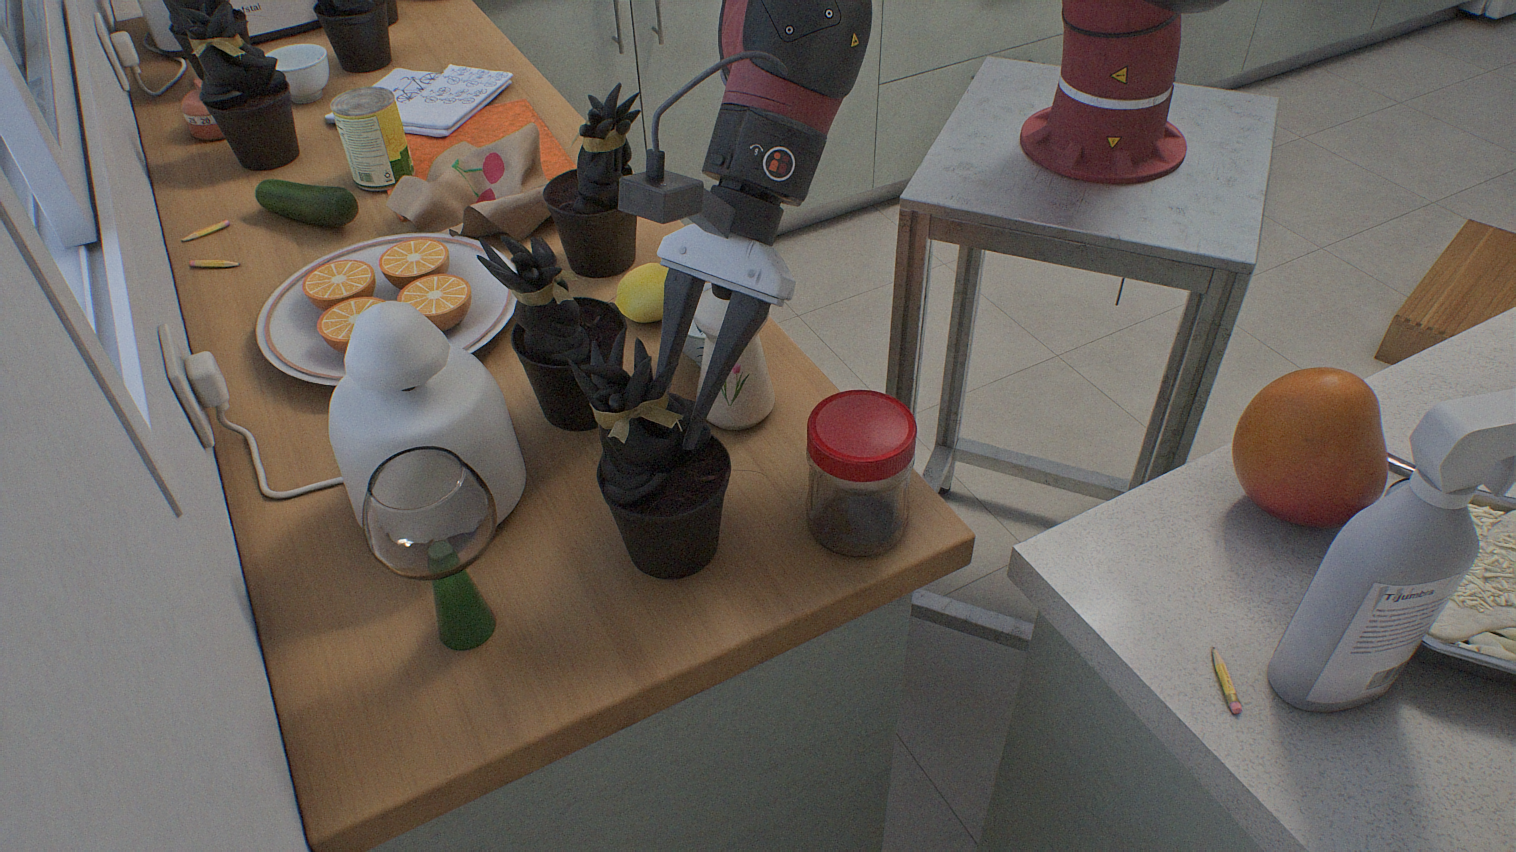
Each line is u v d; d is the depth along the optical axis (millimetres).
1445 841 695
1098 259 1244
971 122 1432
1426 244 2797
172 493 683
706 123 2503
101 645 434
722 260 796
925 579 879
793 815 1034
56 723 355
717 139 775
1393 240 2815
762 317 794
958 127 1423
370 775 730
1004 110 1456
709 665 798
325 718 764
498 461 858
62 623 398
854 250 2849
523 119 1447
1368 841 697
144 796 415
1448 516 643
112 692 425
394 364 783
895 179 2905
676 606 830
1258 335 2532
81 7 1309
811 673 885
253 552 884
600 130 1060
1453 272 2496
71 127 984
